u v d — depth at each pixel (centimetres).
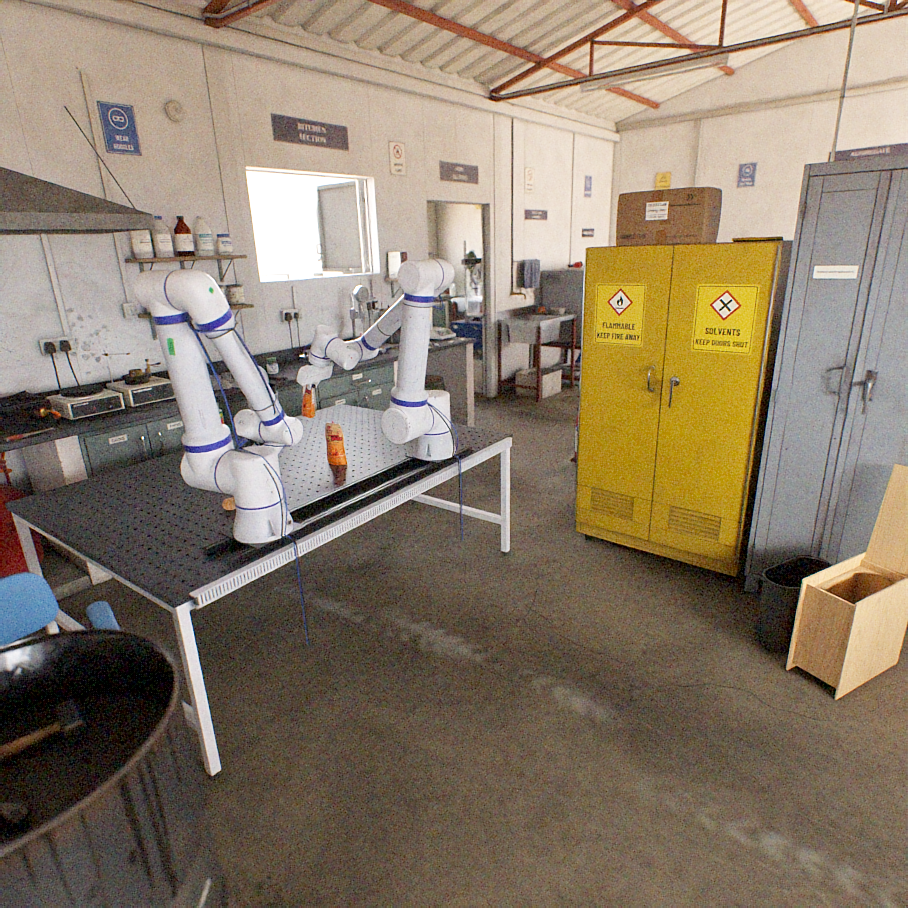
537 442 527.5
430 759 205.3
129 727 128.2
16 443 279.3
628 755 204.0
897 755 200.3
